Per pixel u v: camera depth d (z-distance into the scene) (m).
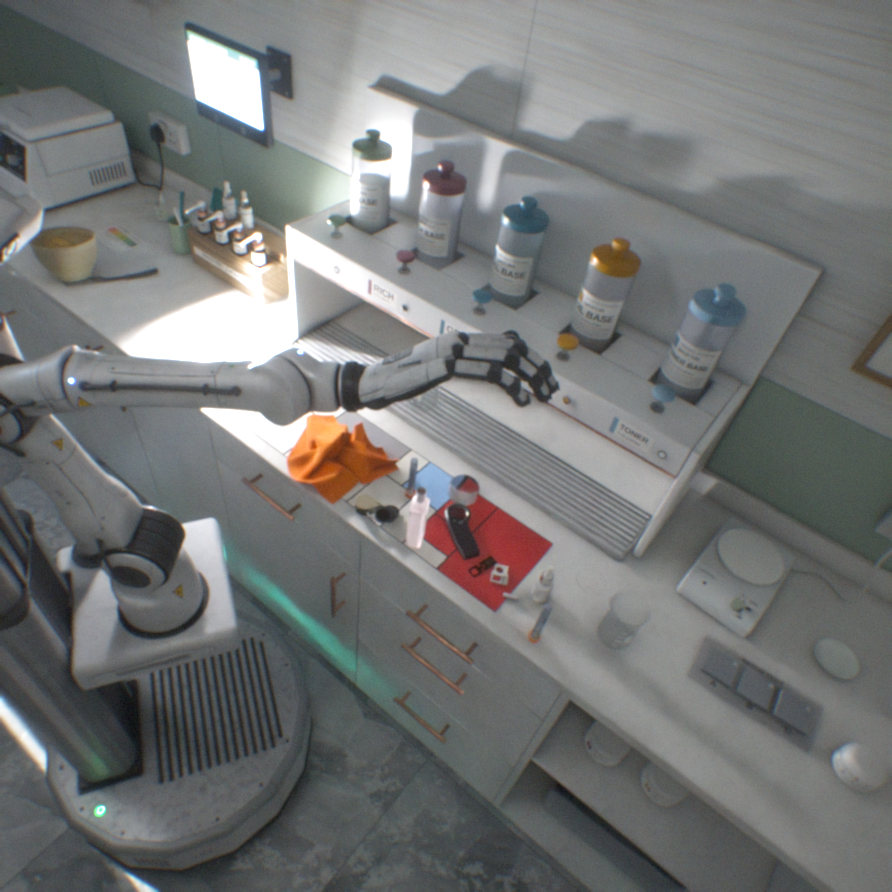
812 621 1.250
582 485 1.428
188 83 1.838
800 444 1.252
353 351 1.662
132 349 1.581
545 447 1.500
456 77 1.301
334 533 1.413
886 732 1.110
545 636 1.168
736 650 1.188
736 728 1.086
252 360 0.825
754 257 1.095
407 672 1.579
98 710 1.293
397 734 1.899
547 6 1.119
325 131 1.605
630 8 1.042
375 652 1.648
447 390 1.576
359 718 1.920
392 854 1.687
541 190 1.283
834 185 0.995
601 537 1.334
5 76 2.496
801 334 1.145
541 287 1.381
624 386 1.180
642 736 1.060
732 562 1.247
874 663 1.200
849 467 1.215
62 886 1.569
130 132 2.155
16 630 0.993
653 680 1.130
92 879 1.584
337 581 1.477
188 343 1.619
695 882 1.281
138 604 1.132
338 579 1.479
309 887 1.618
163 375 0.803
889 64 0.885
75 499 0.974
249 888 1.604
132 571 1.064
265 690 1.685
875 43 0.882
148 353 1.577
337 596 1.600
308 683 1.976
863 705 1.140
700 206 1.137
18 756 1.751
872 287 1.036
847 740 1.092
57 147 1.893
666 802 1.352
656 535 1.356
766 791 1.020
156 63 1.880
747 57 0.978
